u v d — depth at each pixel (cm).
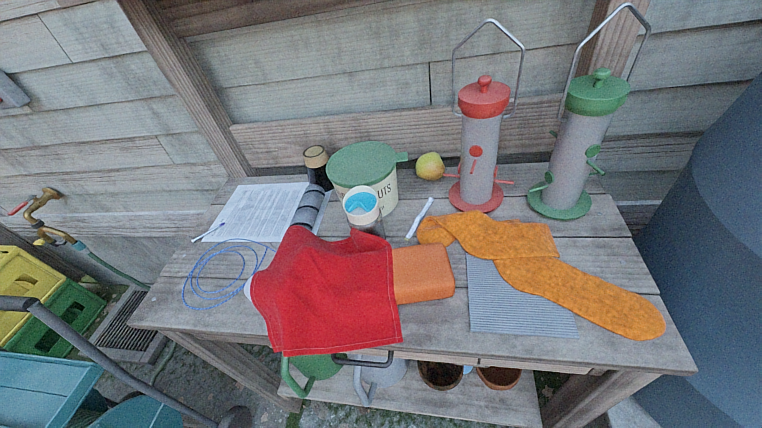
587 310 47.2
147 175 114.2
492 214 64.8
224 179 109.1
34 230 153.8
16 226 153.5
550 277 51.5
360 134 79.3
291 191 82.6
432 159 70.5
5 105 90.5
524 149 75.5
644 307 46.2
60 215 140.5
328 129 79.6
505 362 55.4
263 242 71.3
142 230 138.7
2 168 123.5
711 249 45.9
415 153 81.1
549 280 51.2
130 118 95.6
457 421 111.4
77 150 110.0
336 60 73.2
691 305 50.7
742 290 42.4
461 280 55.5
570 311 48.0
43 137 107.0
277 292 50.7
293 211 76.8
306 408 123.2
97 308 174.3
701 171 48.3
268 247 69.4
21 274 150.1
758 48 60.0
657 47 62.5
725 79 64.1
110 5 72.3
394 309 52.5
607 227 57.7
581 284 50.3
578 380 63.6
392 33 67.6
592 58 56.3
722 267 44.5
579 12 60.0
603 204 61.5
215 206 84.2
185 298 64.0
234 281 64.4
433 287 50.5
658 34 61.1
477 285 53.8
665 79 65.9
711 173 46.2
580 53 65.3
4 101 89.5
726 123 46.9
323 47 71.8
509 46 65.6
